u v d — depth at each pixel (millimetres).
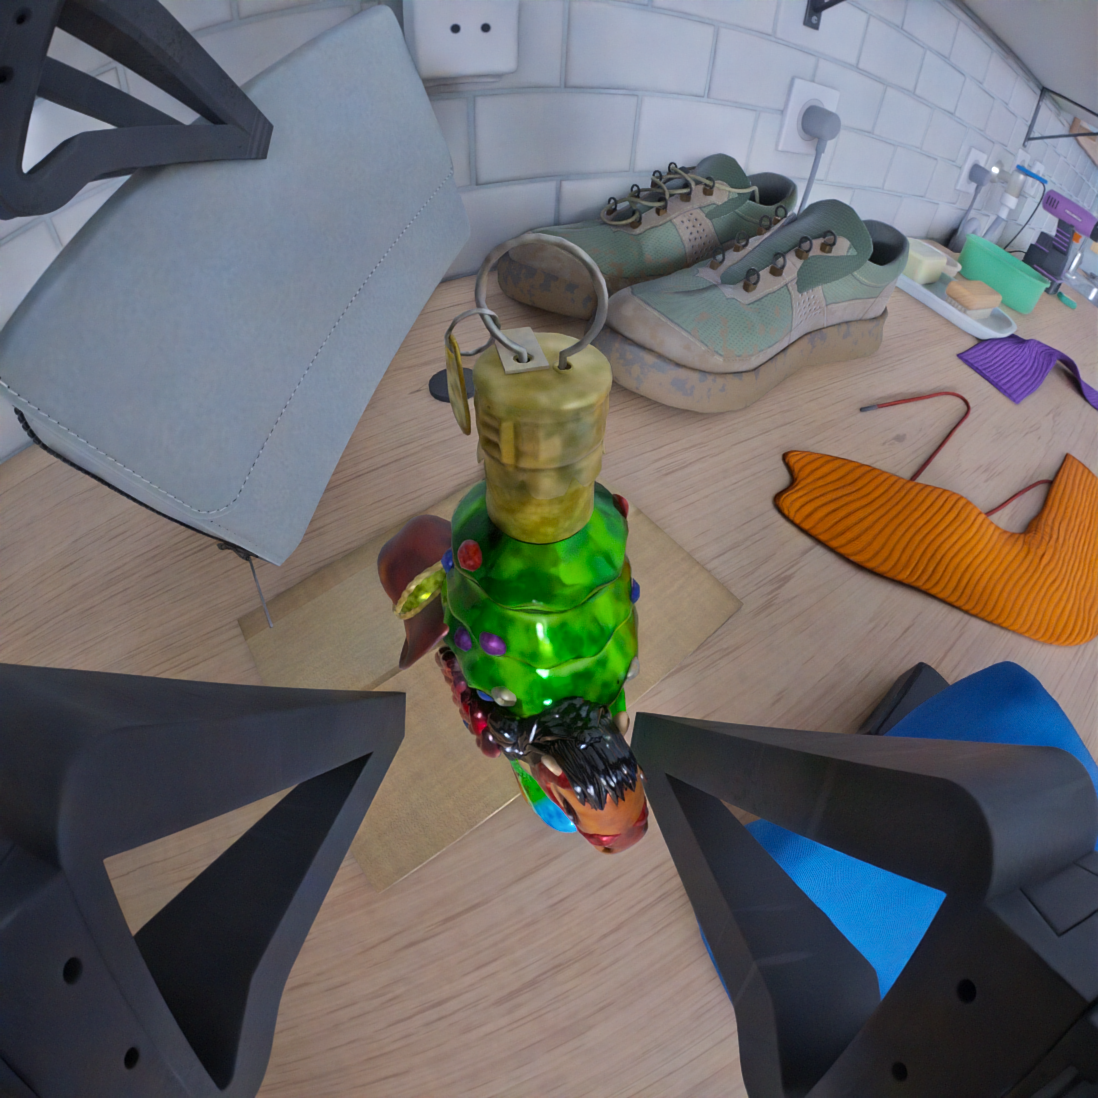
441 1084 99
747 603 208
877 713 165
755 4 265
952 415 312
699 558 221
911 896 110
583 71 280
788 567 220
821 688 185
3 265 166
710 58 303
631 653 79
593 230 316
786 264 252
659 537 222
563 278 306
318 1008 110
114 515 221
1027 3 178
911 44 329
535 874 144
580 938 132
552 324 335
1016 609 206
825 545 229
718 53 299
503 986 121
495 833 151
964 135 481
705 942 125
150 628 184
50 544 206
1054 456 300
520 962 126
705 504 240
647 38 272
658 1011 117
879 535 224
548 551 58
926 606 210
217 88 71
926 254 440
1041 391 367
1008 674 129
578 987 122
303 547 215
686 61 298
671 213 311
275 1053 97
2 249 159
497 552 59
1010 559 223
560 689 73
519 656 66
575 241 305
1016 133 513
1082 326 568
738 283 265
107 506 224
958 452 285
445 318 337
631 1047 110
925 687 163
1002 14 243
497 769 161
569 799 70
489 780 158
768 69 325
